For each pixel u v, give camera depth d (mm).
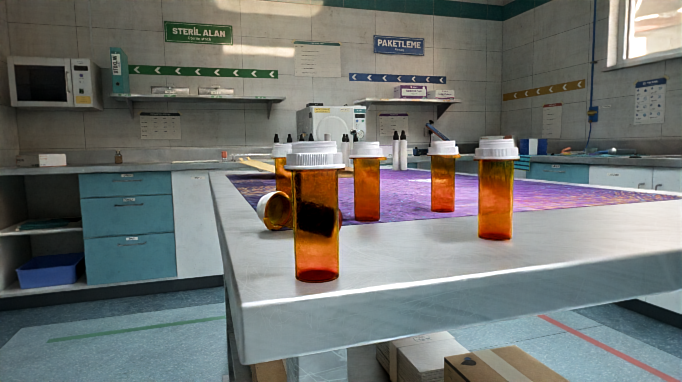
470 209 607
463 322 307
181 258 2923
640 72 2966
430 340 1381
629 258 352
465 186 940
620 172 2461
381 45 3896
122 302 2795
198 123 3476
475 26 4183
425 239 424
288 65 3657
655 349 2031
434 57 4077
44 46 3102
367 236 443
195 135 3478
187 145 3466
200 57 3434
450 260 345
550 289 329
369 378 1421
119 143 3311
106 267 2784
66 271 2787
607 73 3207
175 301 2795
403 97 3722
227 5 3461
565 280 333
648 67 2912
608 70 3168
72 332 2345
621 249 370
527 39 3968
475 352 1031
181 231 2907
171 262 2905
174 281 2980
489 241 410
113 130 3290
